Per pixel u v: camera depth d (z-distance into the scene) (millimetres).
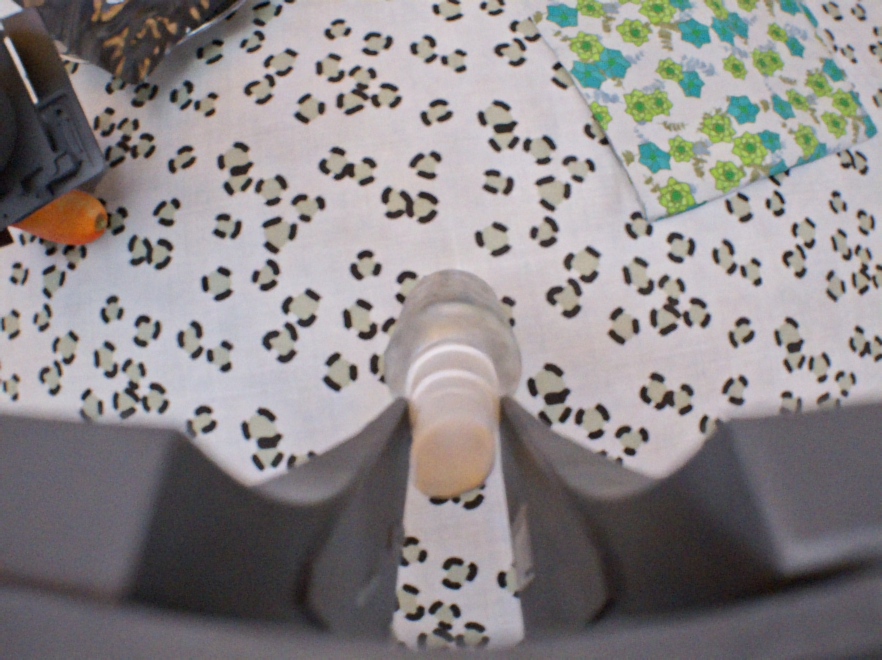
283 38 334
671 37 328
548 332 311
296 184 319
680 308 315
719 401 307
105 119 324
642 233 320
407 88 330
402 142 325
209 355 304
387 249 315
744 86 320
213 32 334
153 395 300
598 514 56
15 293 305
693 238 321
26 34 216
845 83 331
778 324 315
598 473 76
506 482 127
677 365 310
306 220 316
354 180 320
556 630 73
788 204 327
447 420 109
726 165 312
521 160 325
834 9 355
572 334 311
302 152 322
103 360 301
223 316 307
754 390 309
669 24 328
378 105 328
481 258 316
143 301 307
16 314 303
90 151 241
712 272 318
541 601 85
